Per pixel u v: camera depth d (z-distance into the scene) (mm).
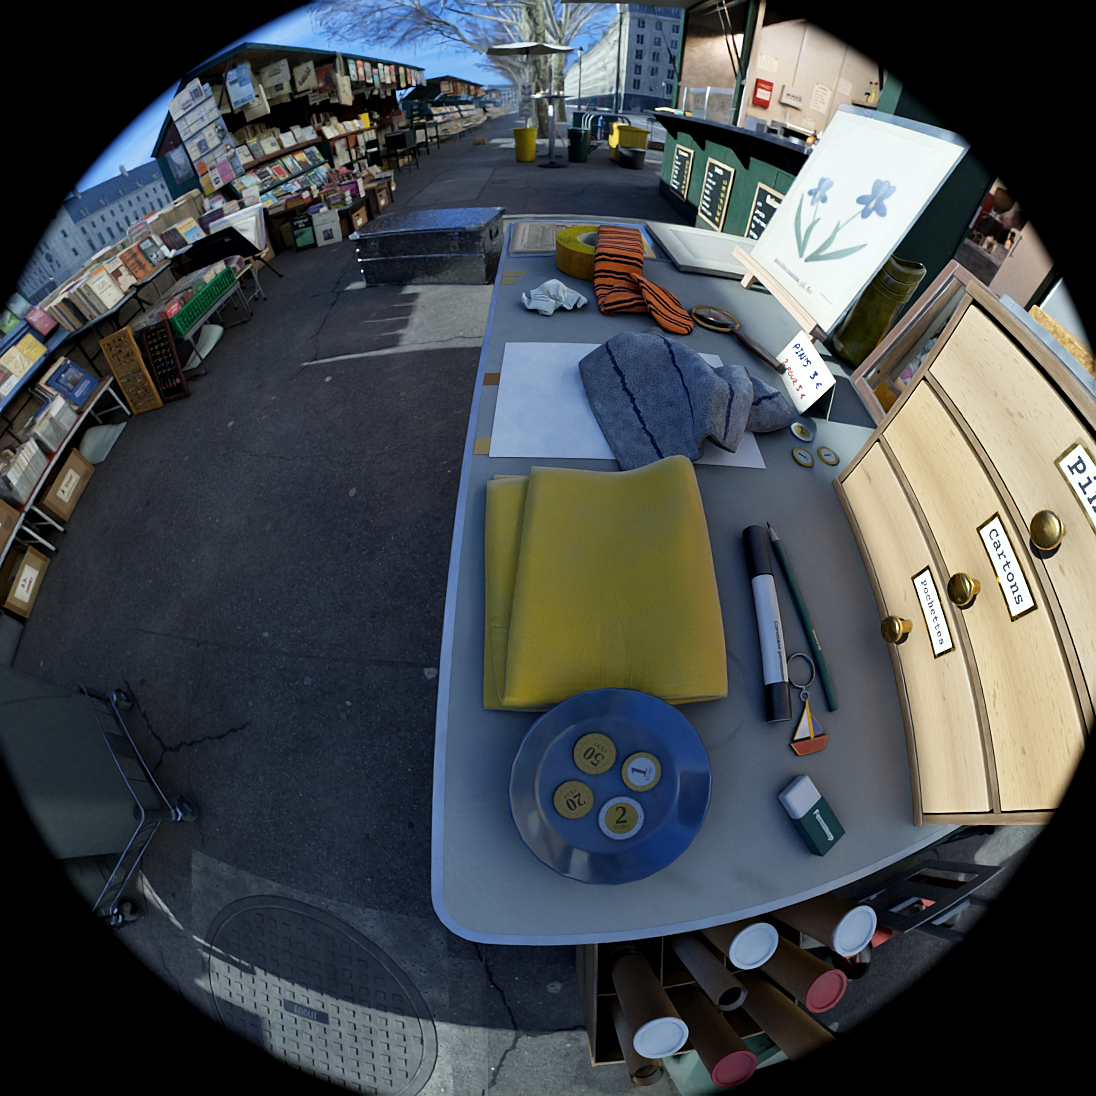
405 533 1126
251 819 704
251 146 1983
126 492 1256
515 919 160
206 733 805
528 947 595
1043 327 92
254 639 954
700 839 181
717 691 212
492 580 255
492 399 357
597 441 328
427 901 648
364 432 1340
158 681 862
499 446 326
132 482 1285
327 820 730
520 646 226
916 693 194
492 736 217
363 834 722
